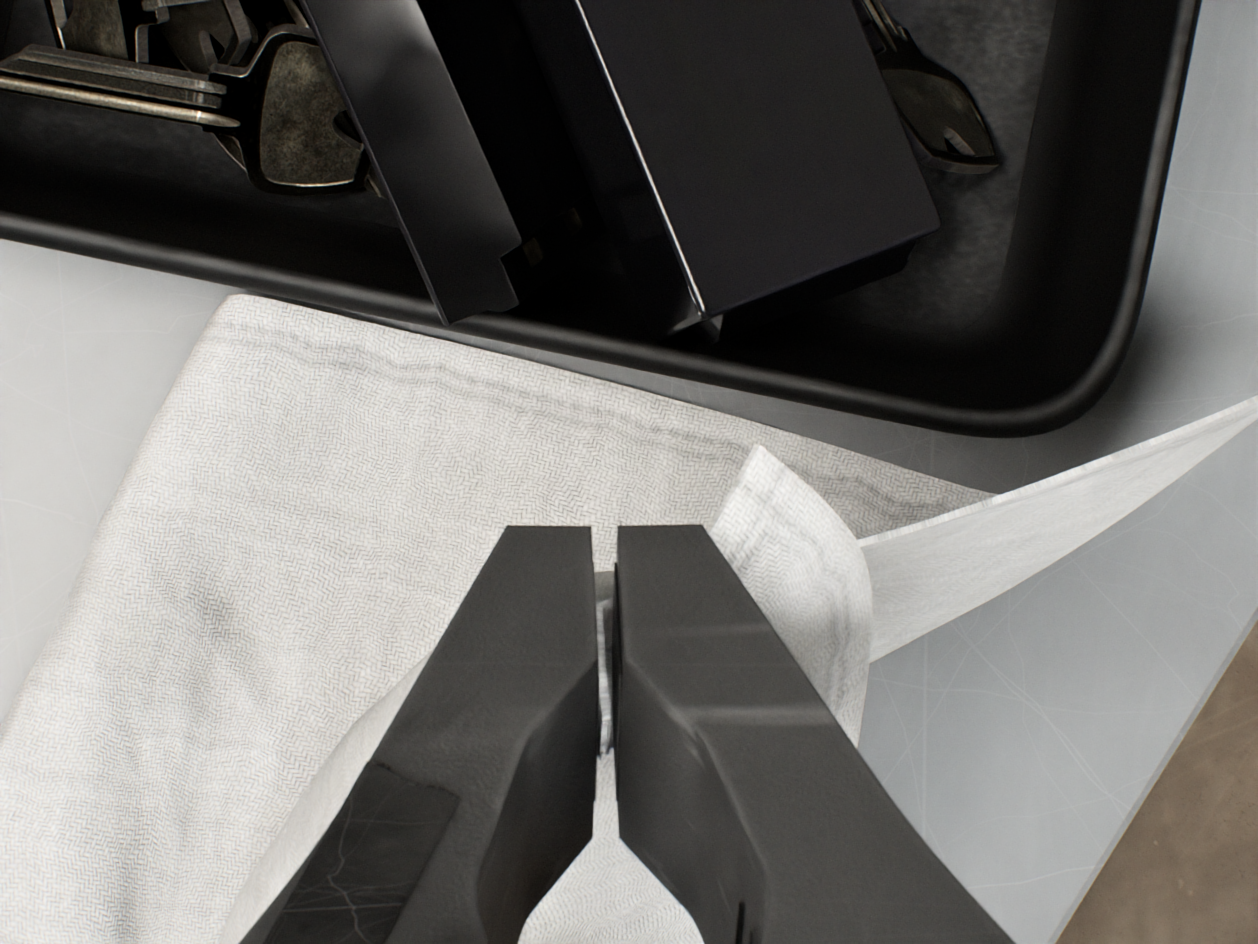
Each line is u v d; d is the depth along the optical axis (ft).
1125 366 1.656
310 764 1.621
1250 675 4.065
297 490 1.615
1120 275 1.516
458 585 1.630
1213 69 1.667
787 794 0.921
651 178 1.457
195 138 1.612
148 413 1.632
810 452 1.642
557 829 0.988
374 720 1.288
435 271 1.454
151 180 1.597
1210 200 1.663
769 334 1.585
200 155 1.610
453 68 1.428
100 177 1.591
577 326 1.504
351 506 1.626
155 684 1.578
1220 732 4.059
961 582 1.481
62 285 1.633
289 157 1.581
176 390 1.593
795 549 1.098
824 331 1.601
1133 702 1.647
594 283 1.597
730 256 1.467
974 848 1.639
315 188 1.593
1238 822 4.054
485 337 1.503
